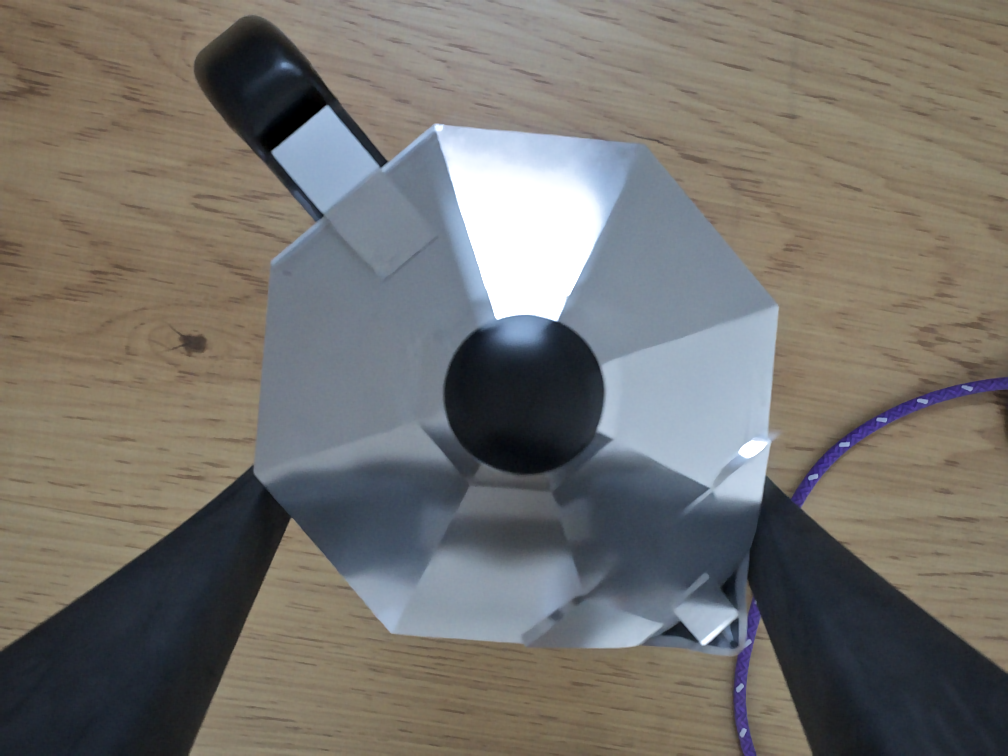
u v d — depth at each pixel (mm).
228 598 113
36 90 253
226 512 123
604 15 258
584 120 258
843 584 110
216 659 109
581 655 259
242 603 119
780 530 122
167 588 106
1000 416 262
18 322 254
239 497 127
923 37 260
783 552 118
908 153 261
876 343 261
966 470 262
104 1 253
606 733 260
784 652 114
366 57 256
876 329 261
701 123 259
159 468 255
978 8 261
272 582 257
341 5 255
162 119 254
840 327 261
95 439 255
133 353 255
